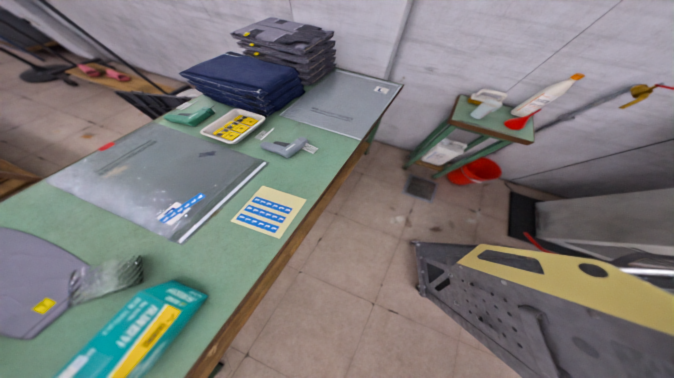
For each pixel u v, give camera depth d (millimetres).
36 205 392
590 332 304
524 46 599
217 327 301
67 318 296
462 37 637
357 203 1197
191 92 1369
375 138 1499
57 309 298
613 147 820
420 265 872
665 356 235
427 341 835
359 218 1141
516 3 516
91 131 1391
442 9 586
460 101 791
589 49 550
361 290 929
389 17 593
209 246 368
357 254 1023
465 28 610
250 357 771
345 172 1082
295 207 425
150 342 247
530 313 377
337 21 663
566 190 1236
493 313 487
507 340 442
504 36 593
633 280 265
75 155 1264
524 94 743
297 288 917
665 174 853
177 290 309
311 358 781
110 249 354
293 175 474
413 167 1393
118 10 1154
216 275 342
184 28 1093
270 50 598
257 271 349
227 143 520
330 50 693
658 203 751
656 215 738
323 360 779
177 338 291
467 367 795
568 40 548
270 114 590
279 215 412
